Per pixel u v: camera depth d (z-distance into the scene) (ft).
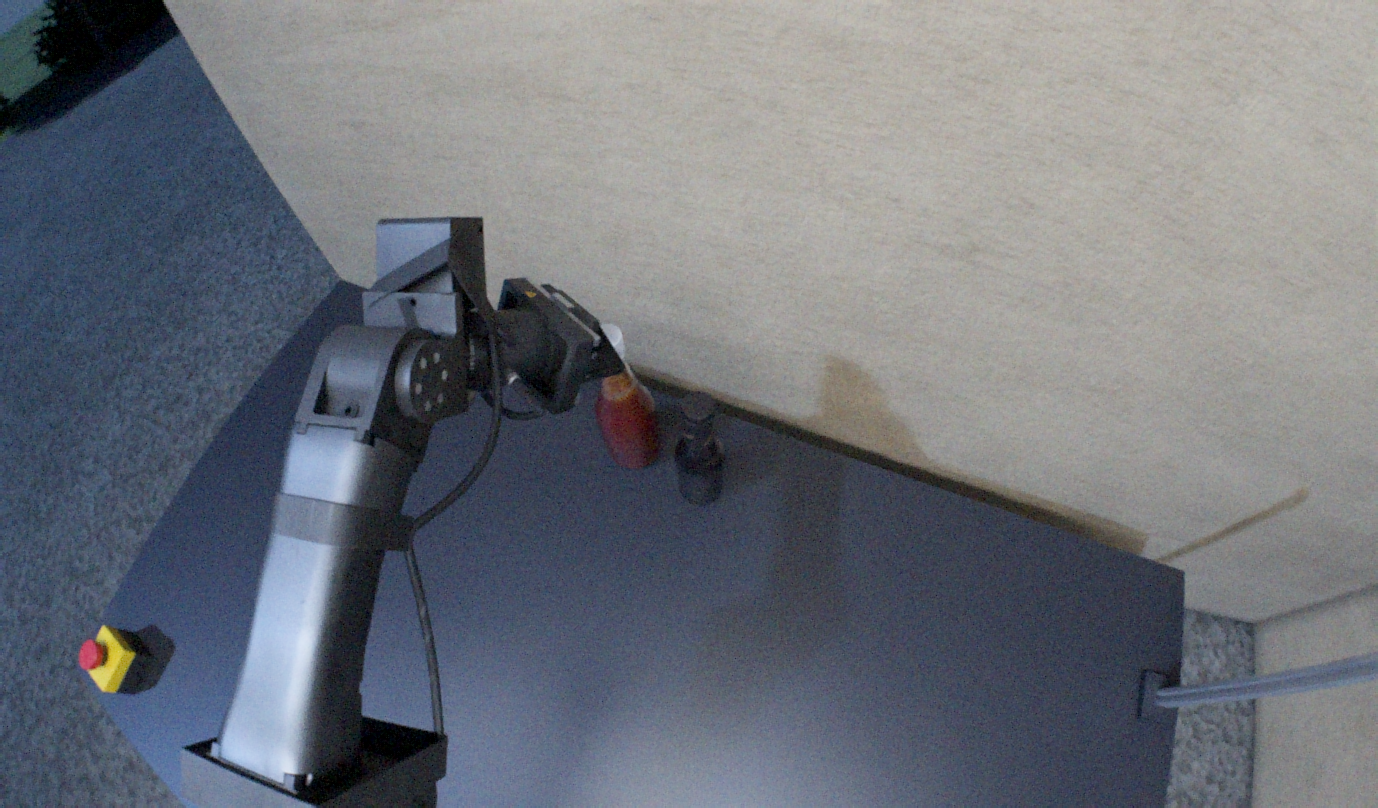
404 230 0.983
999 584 1.955
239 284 6.089
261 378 2.470
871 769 1.622
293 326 5.661
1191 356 1.832
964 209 1.745
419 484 2.179
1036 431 2.626
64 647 3.470
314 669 0.646
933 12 1.244
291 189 2.923
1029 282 1.891
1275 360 1.643
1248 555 2.860
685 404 1.602
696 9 1.454
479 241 1.090
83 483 4.473
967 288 2.034
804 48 1.464
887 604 1.932
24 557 3.903
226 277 6.178
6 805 2.446
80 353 5.539
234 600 1.860
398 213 2.815
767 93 1.635
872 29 1.347
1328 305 1.348
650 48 1.611
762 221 2.115
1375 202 1.007
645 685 1.788
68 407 5.039
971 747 1.640
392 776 0.709
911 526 2.093
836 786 1.597
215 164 7.869
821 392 2.999
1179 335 1.780
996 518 2.100
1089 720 1.649
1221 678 3.550
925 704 1.732
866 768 1.625
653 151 1.982
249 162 7.759
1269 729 3.090
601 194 2.259
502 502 2.146
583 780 1.608
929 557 2.023
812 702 1.753
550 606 1.931
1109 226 1.561
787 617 1.916
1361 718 2.262
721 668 1.821
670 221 2.275
